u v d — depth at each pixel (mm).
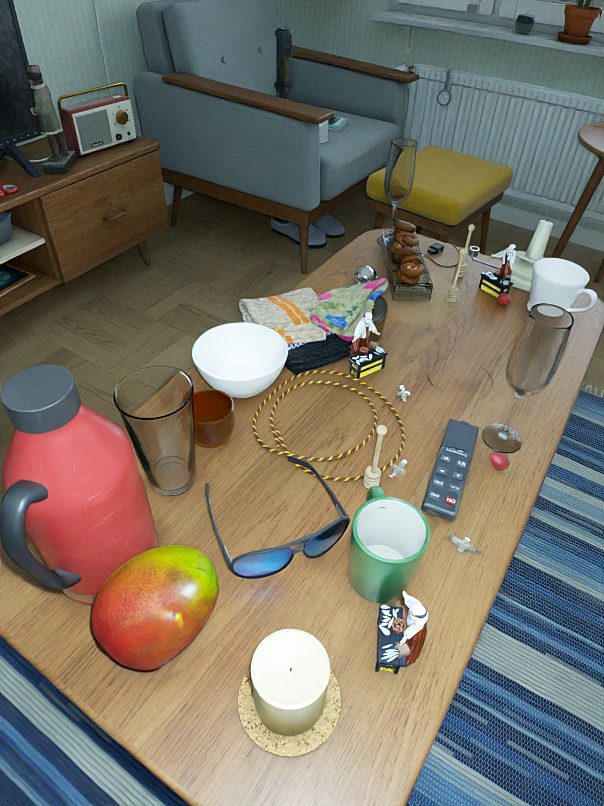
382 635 539
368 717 512
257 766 479
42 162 1641
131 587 489
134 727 498
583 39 1844
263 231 2304
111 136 1709
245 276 2036
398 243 1096
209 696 521
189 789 464
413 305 1027
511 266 1018
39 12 1644
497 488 718
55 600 586
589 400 1591
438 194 1700
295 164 1740
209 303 1899
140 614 477
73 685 523
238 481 713
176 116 1891
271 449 749
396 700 524
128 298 1908
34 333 1747
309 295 960
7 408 422
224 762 480
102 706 510
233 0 1932
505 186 1896
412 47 2243
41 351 1682
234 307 1886
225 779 471
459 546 648
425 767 902
